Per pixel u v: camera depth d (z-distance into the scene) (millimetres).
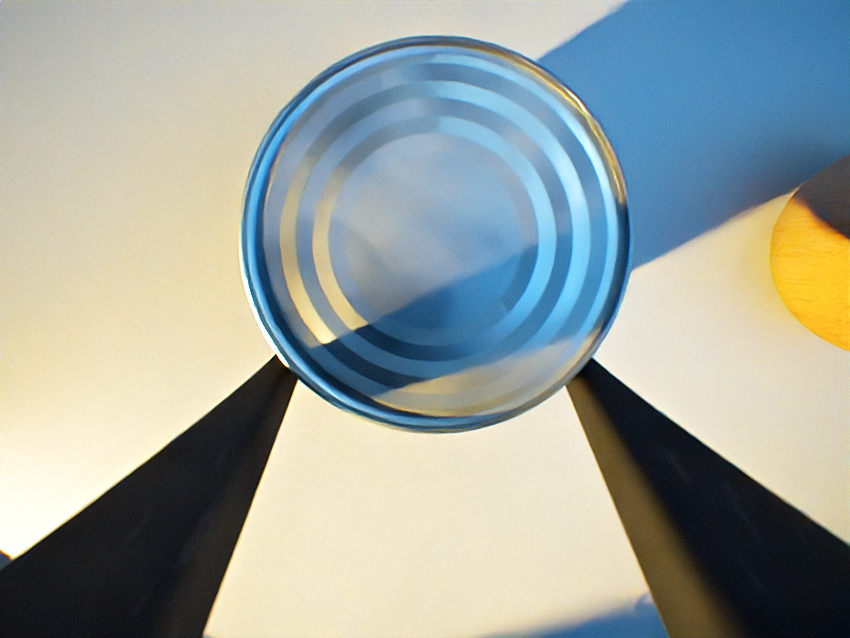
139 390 257
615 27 231
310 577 259
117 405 258
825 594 74
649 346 241
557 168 129
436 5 235
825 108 229
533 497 249
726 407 241
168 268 251
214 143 246
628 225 127
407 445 251
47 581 79
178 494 96
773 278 223
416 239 133
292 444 254
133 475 101
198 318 252
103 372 257
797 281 202
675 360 240
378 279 134
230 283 250
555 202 130
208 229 249
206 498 95
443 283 133
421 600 256
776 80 229
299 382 252
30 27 247
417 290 134
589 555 250
